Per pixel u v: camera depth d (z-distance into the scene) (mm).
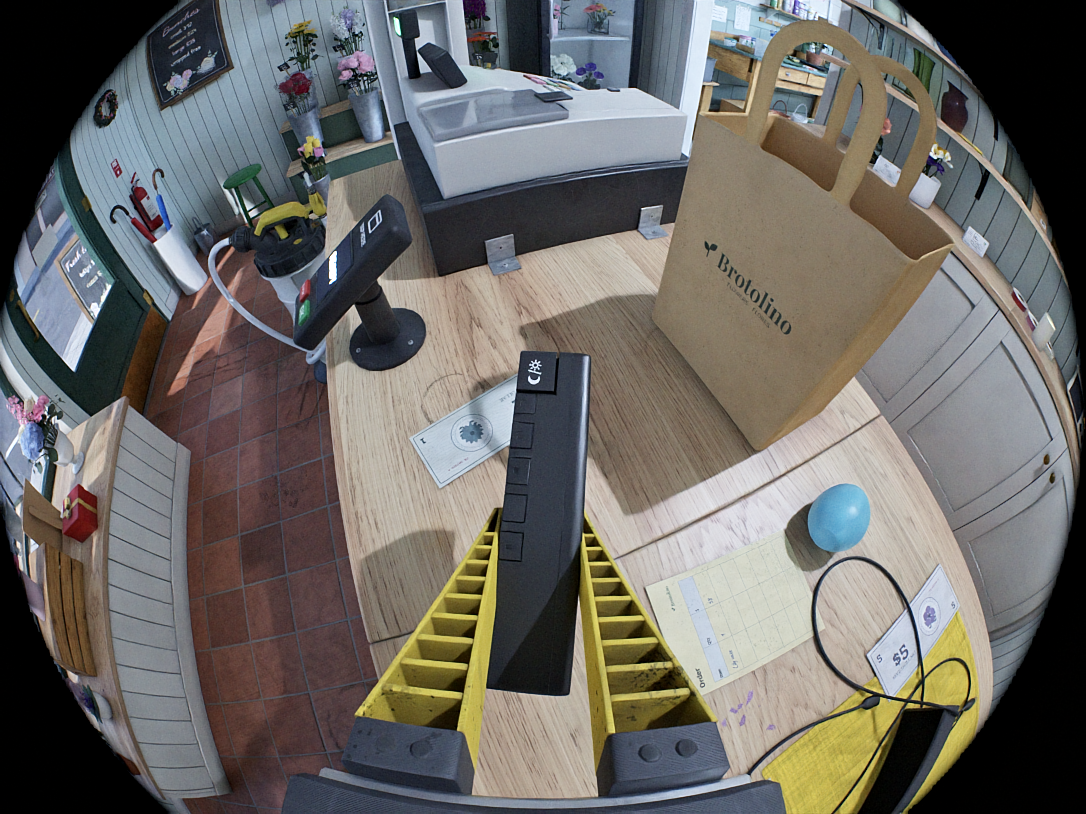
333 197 688
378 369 440
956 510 981
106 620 627
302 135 1838
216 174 2050
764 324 303
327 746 874
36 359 742
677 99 2027
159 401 1585
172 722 679
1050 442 512
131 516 942
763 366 323
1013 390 678
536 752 246
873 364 1281
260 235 1070
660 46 1902
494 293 503
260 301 1921
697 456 376
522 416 163
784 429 350
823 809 179
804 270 243
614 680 89
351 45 1788
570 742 249
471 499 361
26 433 558
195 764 643
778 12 2126
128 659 650
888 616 273
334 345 467
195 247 2312
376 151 2105
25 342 648
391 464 381
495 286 510
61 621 454
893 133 947
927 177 776
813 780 201
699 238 334
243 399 1564
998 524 769
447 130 408
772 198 240
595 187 488
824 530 288
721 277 330
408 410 413
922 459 1126
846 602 288
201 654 982
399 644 292
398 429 401
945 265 831
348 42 1712
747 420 372
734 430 389
